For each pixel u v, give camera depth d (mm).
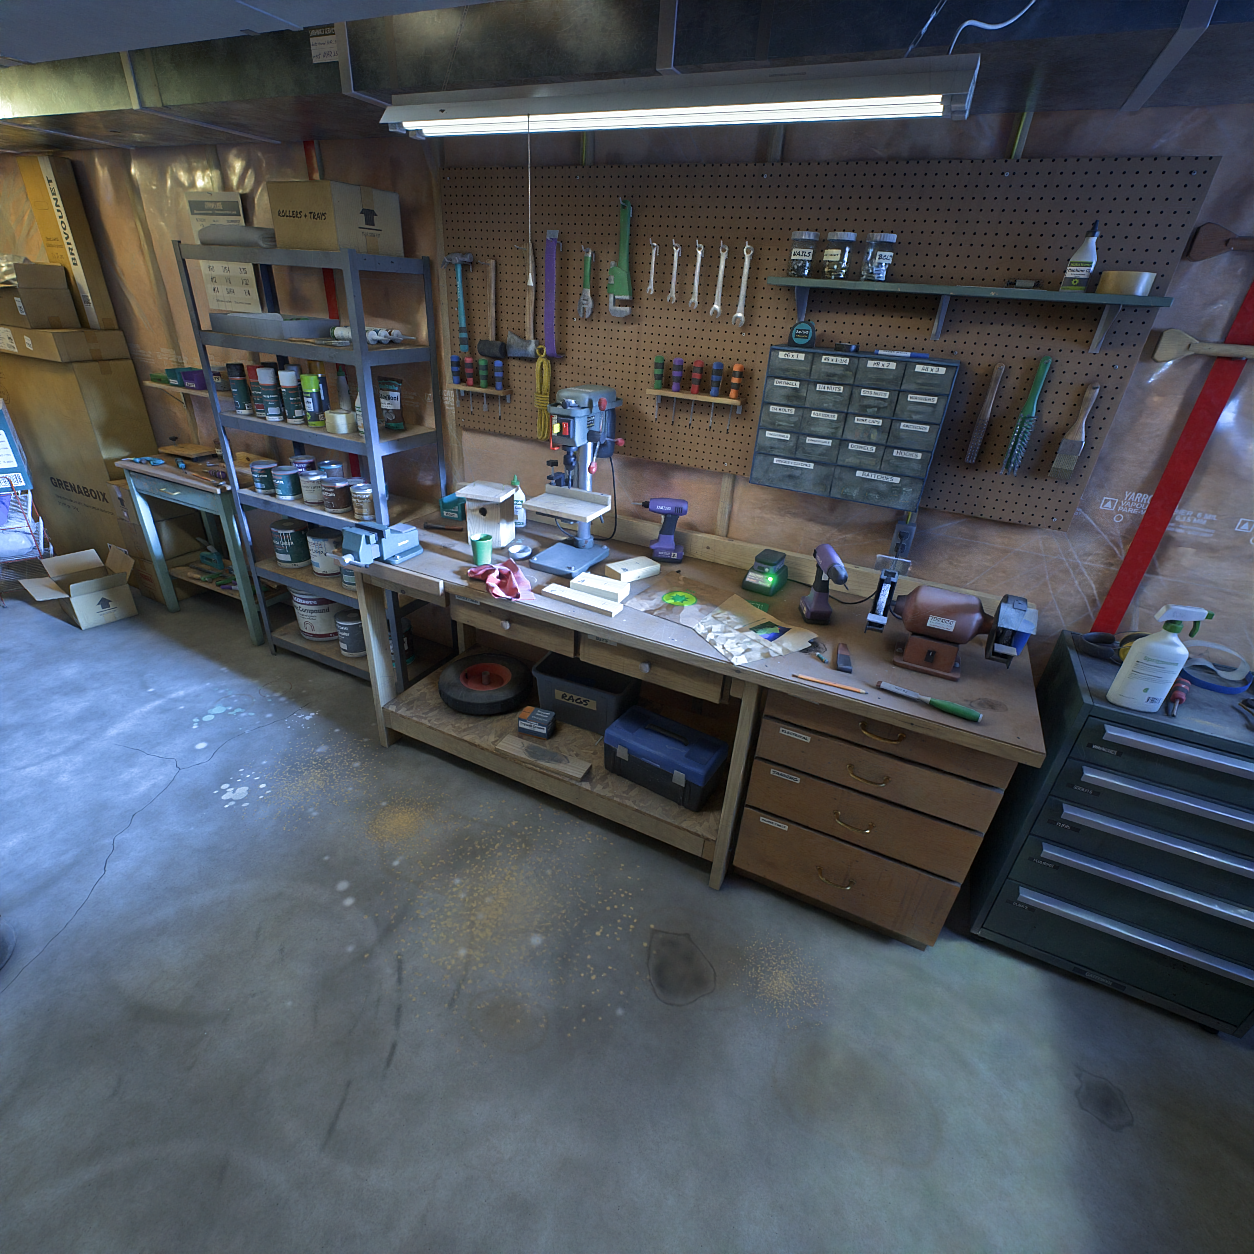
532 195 2090
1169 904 1666
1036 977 1908
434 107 1358
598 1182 1410
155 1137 1436
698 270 1920
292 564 2998
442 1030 1676
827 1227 1365
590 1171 1427
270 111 1961
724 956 1910
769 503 2198
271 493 2845
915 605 1650
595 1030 1698
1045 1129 1553
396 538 2137
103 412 3338
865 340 1833
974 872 2124
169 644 3277
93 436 3344
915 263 1708
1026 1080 1650
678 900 2077
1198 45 1080
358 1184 1383
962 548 1976
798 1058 1665
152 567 3534
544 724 2389
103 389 3313
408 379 2672
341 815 2316
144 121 2224
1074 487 1752
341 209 2077
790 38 1242
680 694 2740
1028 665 1768
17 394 3517
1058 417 1705
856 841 1813
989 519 1919
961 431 1818
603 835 2304
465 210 2214
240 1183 1373
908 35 1165
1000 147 1590
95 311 3231
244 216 2716
